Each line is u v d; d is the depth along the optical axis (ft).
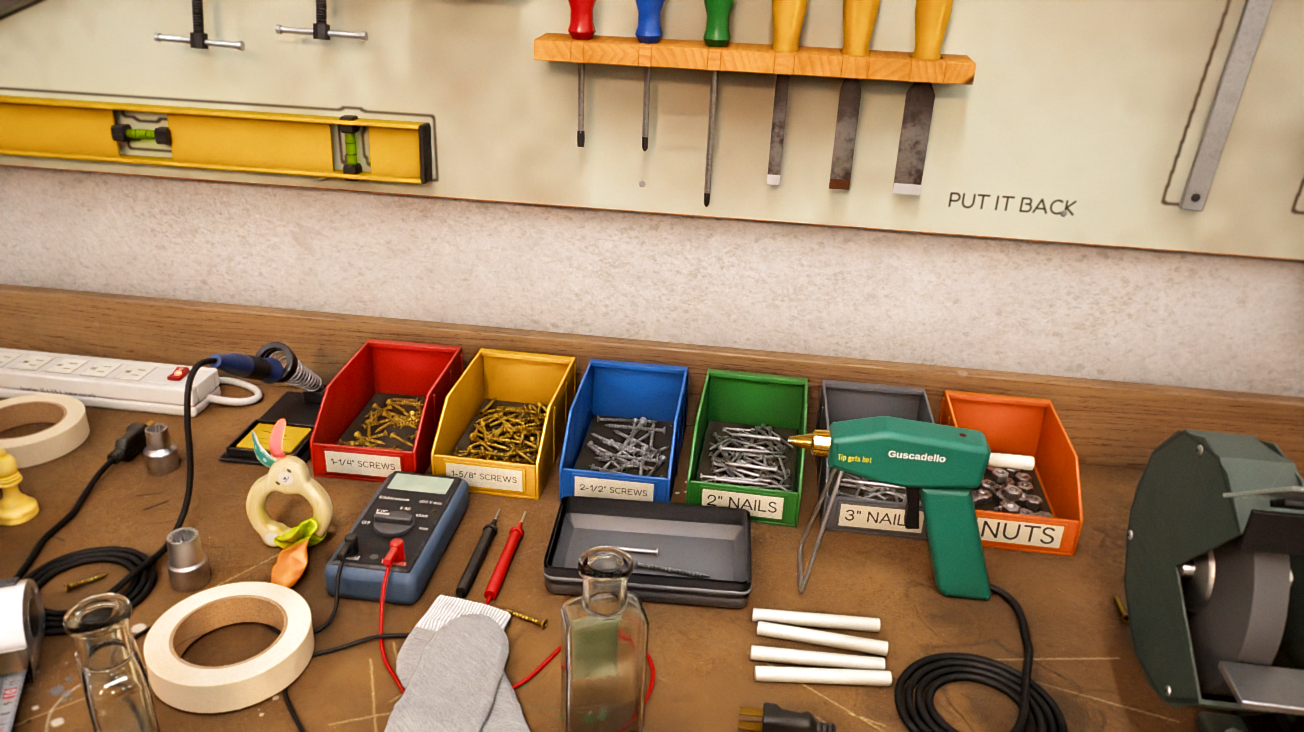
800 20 2.907
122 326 3.751
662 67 3.138
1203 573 2.033
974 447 2.555
